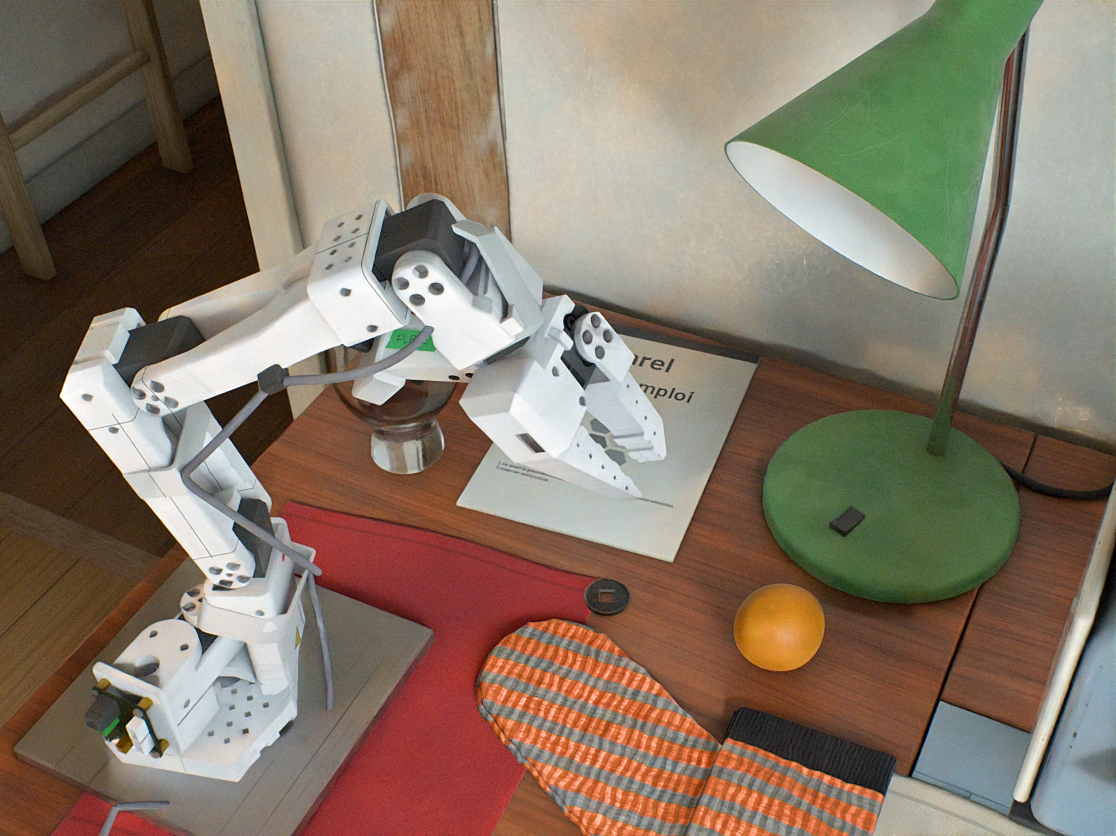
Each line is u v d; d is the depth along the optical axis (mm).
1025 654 778
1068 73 778
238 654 743
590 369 603
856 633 794
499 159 1020
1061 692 528
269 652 707
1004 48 626
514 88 975
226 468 666
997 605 805
